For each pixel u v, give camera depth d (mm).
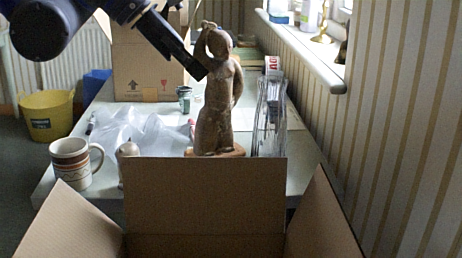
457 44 451
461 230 443
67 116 2587
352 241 453
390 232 642
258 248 691
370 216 729
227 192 658
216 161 646
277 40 1627
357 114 798
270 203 666
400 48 605
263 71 1321
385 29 655
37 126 2478
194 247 683
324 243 523
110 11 704
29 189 2035
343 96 879
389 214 649
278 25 1507
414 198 566
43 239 497
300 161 908
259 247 690
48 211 540
